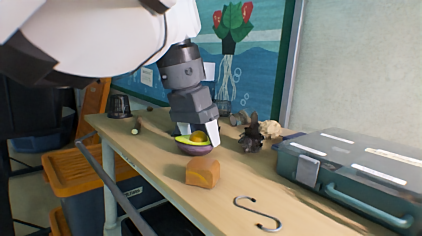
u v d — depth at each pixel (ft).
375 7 1.891
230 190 1.194
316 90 2.330
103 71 0.632
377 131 1.977
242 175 1.363
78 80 0.631
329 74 2.219
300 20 2.297
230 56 3.101
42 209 5.400
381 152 1.298
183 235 2.569
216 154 1.647
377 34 1.901
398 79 1.832
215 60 3.332
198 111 1.420
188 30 1.146
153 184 1.522
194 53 1.361
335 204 1.133
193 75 1.368
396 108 1.862
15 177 6.662
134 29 0.557
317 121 2.358
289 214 1.032
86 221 3.112
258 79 2.796
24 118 3.827
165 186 1.219
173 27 0.874
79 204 2.971
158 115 2.652
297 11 2.307
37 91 3.816
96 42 0.543
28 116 3.854
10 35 0.442
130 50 0.608
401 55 1.801
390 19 1.828
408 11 1.742
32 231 4.726
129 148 1.649
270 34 2.602
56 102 4.056
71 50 0.536
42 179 6.655
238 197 1.121
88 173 3.141
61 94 4.084
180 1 1.088
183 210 1.266
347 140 1.479
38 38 0.502
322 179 1.170
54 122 4.140
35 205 5.522
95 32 0.521
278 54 2.554
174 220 2.807
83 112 7.880
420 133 1.768
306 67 2.381
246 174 1.379
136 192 3.536
